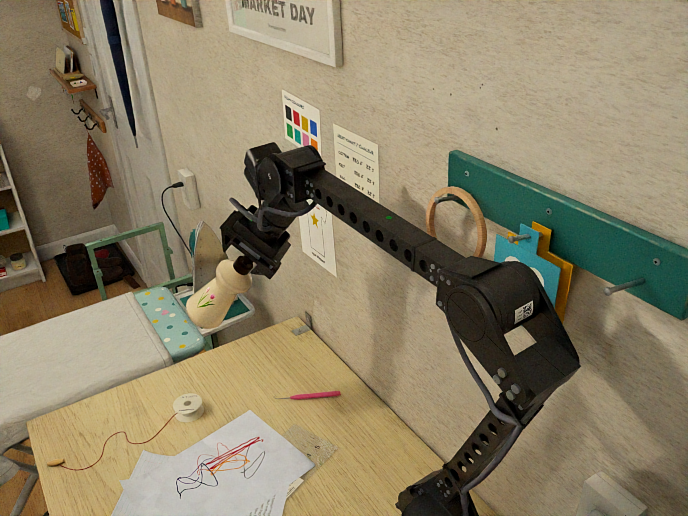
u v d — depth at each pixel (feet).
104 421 4.218
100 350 5.091
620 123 2.042
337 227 4.067
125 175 10.024
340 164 3.764
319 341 4.857
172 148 6.992
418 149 3.052
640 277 2.090
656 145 1.954
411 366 3.786
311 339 4.884
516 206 2.504
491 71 2.473
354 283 4.105
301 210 3.076
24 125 11.100
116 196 11.418
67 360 4.998
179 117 6.387
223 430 4.094
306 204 3.243
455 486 2.620
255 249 3.331
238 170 5.348
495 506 3.446
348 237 3.977
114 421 4.214
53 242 12.225
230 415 4.213
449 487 2.711
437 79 2.769
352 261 4.032
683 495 2.277
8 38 10.401
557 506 2.961
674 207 1.966
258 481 3.705
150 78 6.890
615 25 1.945
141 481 3.743
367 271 3.898
